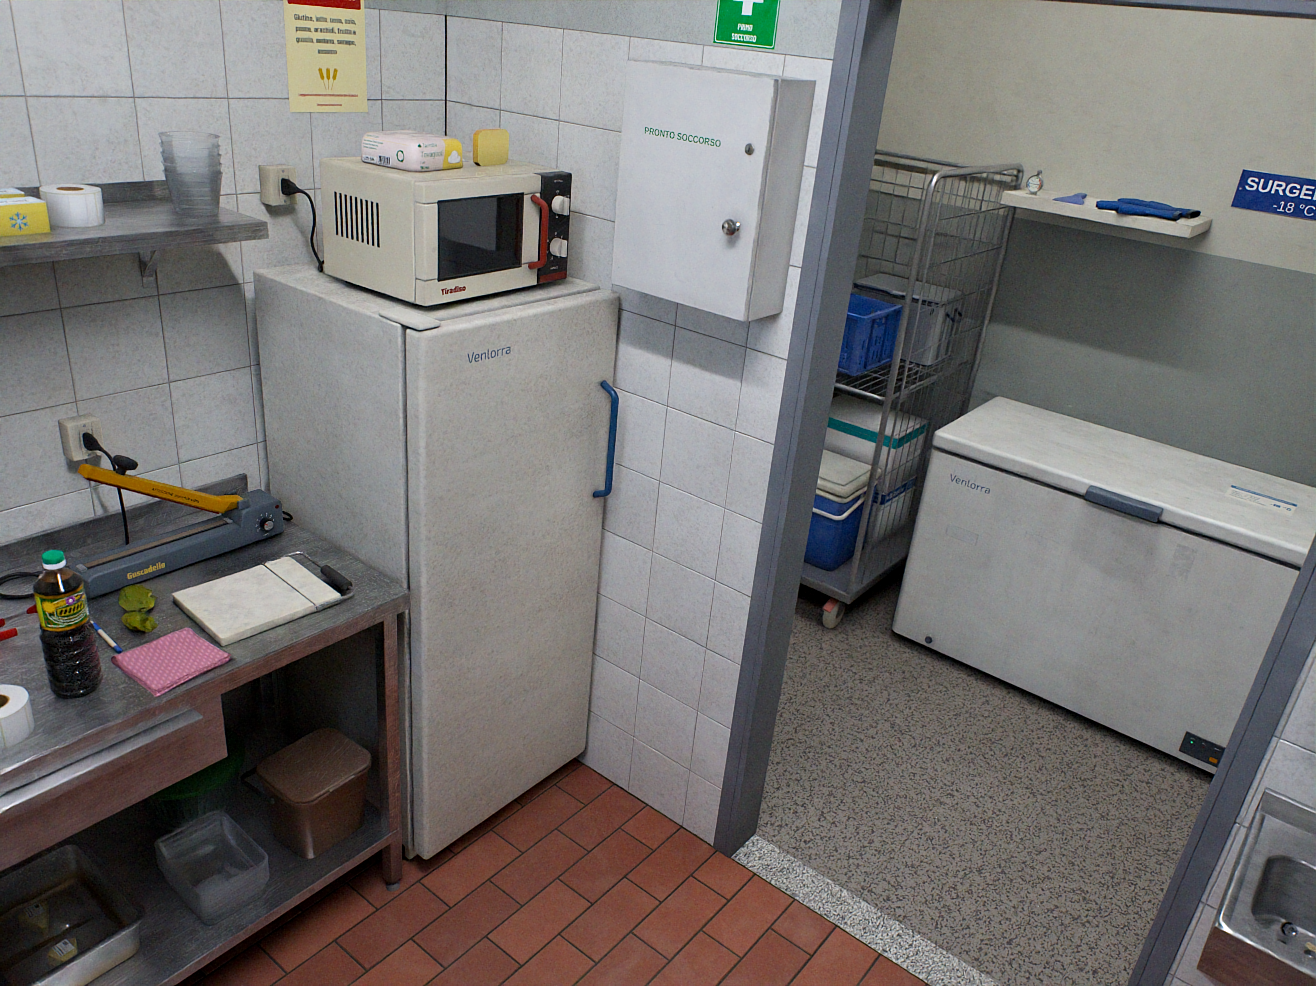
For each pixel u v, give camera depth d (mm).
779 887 2655
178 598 2015
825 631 3823
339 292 2140
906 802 3000
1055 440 3462
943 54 3749
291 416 2315
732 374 2272
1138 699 3266
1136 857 2881
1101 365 3714
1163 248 3477
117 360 2147
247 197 2254
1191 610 3083
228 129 2169
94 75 1930
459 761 2490
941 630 3649
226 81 2134
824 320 2115
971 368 3979
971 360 4018
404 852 2597
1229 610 3014
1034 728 3392
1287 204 3217
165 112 2056
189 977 2255
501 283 2198
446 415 2063
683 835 2792
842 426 4003
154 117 2042
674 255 2092
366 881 2545
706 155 1975
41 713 1700
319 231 2426
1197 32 3238
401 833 2462
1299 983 1500
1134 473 3249
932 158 3885
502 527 2321
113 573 2026
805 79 1932
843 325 2194
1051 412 3735
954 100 3771
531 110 2418
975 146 3771
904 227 4033
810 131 1986
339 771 2322
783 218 2021
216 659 1866
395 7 2386
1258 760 1790
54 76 1878
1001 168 3469
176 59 2038
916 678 3595
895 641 3806
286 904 2225
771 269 2050
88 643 1722
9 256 1668
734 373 2268
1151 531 3090
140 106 2014
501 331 2107
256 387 2433
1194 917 1956
